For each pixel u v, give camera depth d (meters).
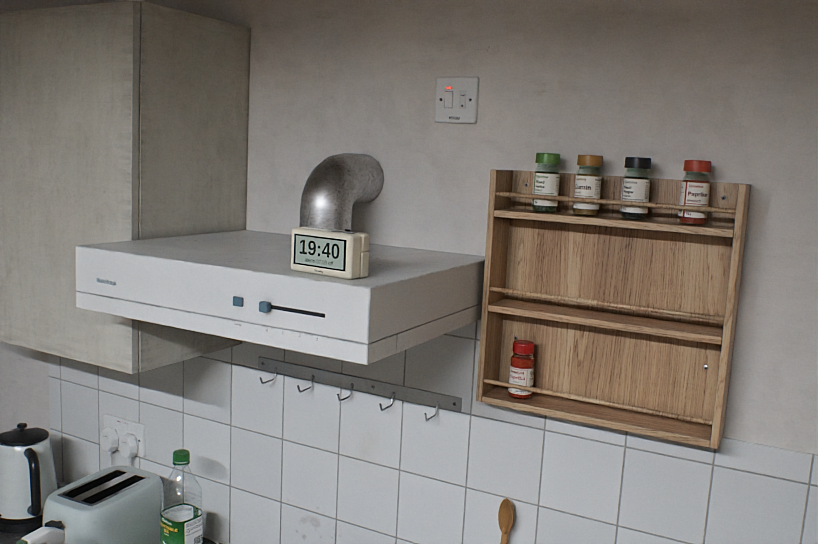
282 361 1.728
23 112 1.576
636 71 1.319
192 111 1.564
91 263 1.332
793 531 1.265
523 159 1.430
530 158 1.423
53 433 2.140
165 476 1.945
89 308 1.346
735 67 1.245
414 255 1.440
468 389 1.521
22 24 1.552
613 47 1.333
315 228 1.169
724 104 1.259
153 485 1.746
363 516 1.670
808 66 1.195
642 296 1.348
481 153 1.468
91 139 1.488
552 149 1.402
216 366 1.825
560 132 1.392
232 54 1.647
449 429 1.550
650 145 1.321
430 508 1.589
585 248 1.387
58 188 1.547
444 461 1.562
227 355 1.806
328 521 1.716
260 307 1.148
